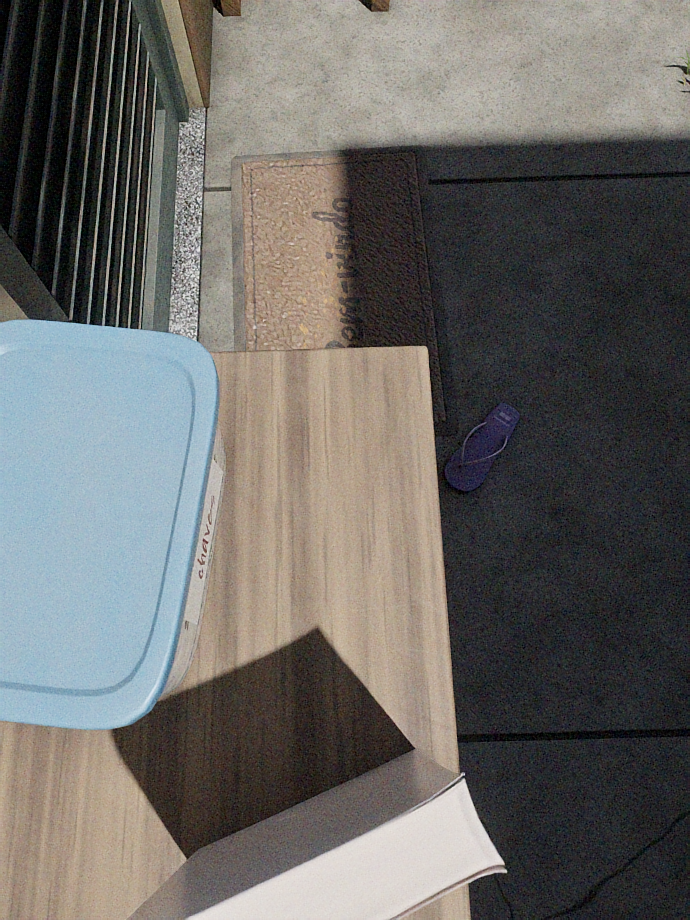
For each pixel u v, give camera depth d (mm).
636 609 1215
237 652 425
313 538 446
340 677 420
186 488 349
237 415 473
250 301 1399
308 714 414
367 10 1644
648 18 1626
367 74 1586
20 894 387
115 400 366
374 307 1390
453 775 251
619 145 1517
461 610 1218
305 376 481
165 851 392
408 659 423
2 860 392
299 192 1477
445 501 1278
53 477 353
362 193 1475
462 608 1219
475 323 1389
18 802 401
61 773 405
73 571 339
